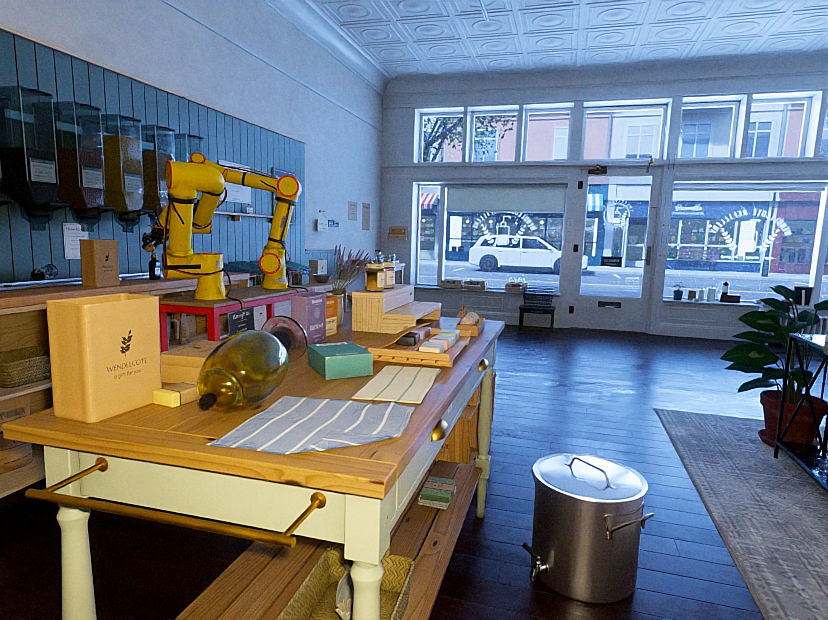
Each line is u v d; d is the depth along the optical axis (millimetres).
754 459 2996
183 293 3777
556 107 7131
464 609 1727
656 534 2205
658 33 5513
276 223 2899
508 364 5073
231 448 856
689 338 6746
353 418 1003
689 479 2725
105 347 962
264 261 2904
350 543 842
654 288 6892
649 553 2070
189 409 1036
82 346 931
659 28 5403
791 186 6517
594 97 6768
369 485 763
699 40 5679
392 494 901
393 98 7487
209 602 1395
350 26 5518
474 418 2880
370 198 7292
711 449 3119
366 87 6900
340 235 6404
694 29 5415
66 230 2867
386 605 1387
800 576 1959
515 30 5523
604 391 4259
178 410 1029
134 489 971
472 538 2130
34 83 2662
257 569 1533
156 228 2670
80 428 926
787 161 6294
